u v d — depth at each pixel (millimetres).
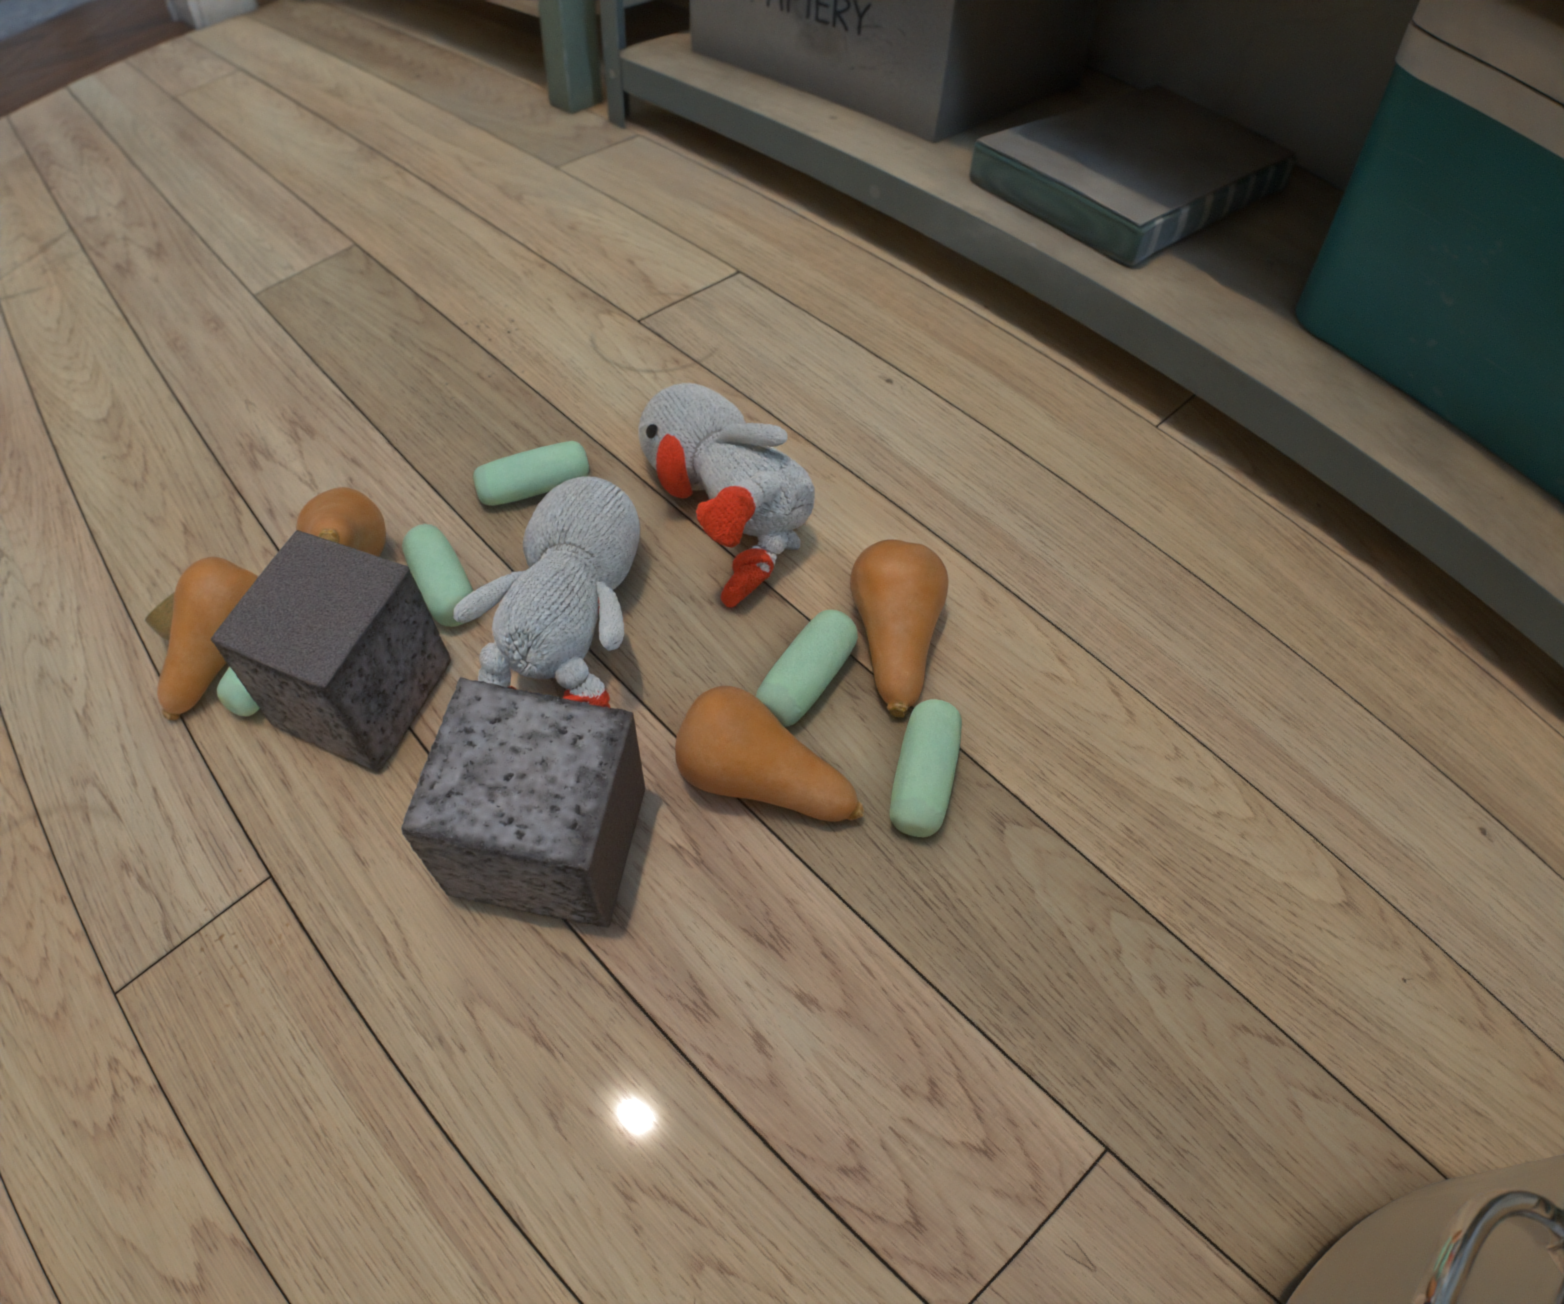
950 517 732
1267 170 847
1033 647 664
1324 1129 475
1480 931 543
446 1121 473
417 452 759
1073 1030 513
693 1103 486
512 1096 483
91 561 687
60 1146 438
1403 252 633
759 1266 438
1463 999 516
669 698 631
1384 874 568
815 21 893
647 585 684
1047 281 800
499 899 529
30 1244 403
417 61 1280
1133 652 665
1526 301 576
